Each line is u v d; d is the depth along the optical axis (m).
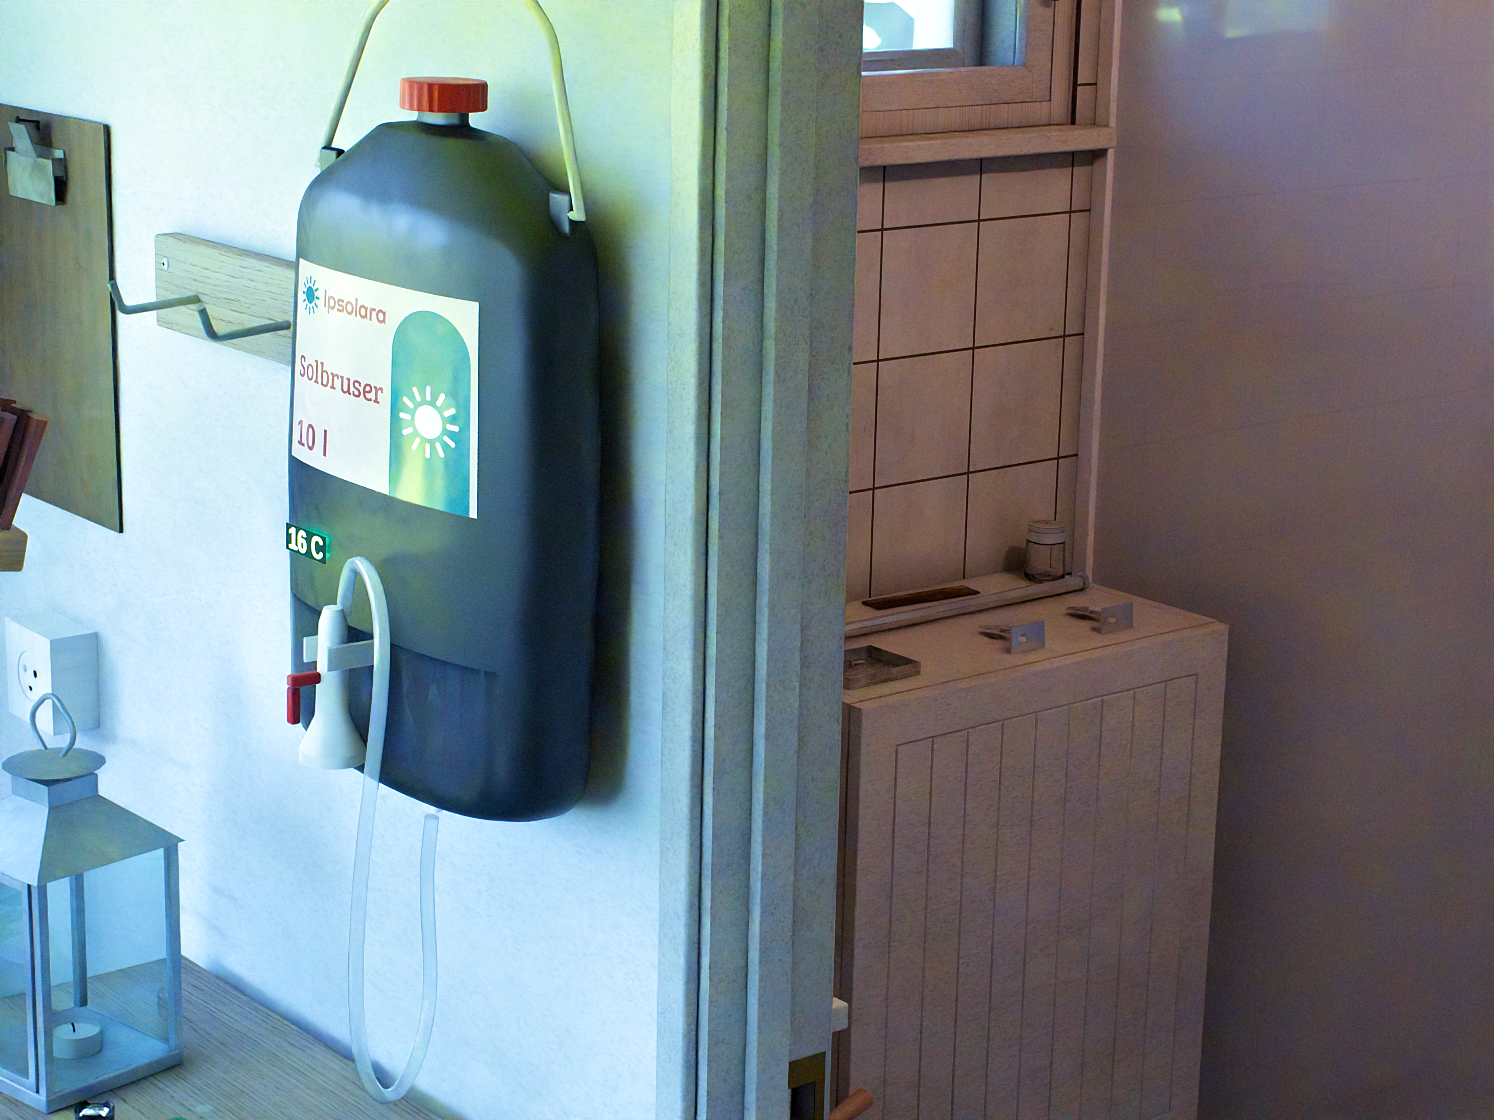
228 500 2.197
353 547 1.856
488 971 2.003
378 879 2.102
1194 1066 3.461
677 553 1.749
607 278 1.786
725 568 1.744
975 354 3.441
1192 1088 3.468
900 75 3.301
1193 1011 3.439
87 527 2.389
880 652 3.156
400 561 1.815
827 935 1.862
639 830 1.840
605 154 1.770
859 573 3.395
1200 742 3.346
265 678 2.191
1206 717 3.343
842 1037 3.094
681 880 1.792
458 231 1.741
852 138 1.738
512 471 1.744
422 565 1.799
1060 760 3.201
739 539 1.747
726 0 1.660
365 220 1.807
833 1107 3.120
